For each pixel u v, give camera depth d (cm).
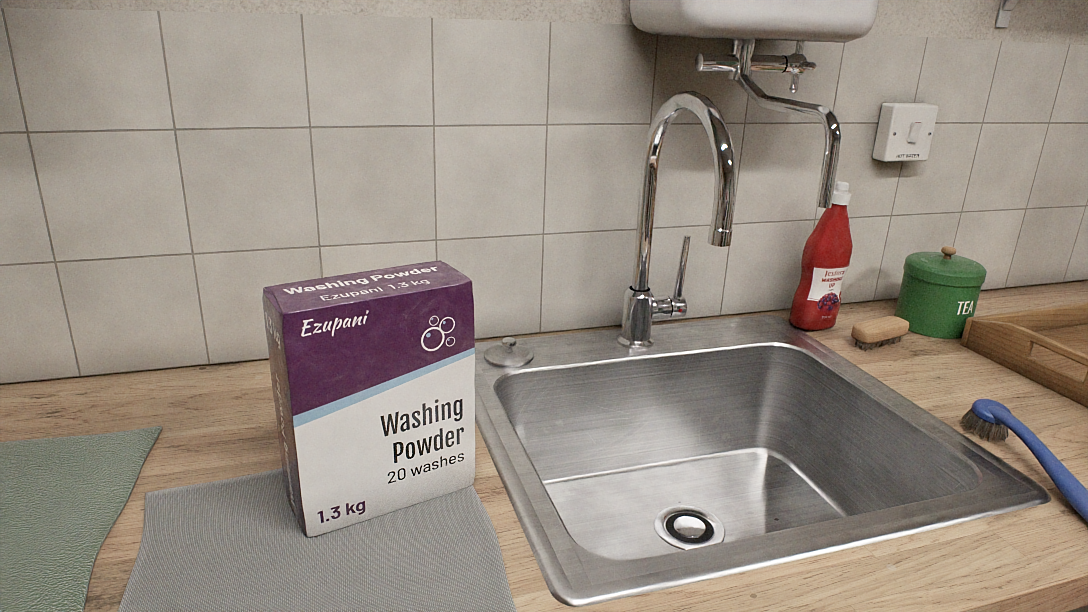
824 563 63.7
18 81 77.4
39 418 81.3
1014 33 115.5
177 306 90.9
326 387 60.3
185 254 89.0
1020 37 116.1
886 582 61.7
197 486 70.7
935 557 64.8
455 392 67.6
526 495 71.1
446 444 69.0
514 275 103.4
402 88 89.7
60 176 81.9
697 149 104.9
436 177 95.0
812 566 63.3
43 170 81.2
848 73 107.9
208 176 86.7
